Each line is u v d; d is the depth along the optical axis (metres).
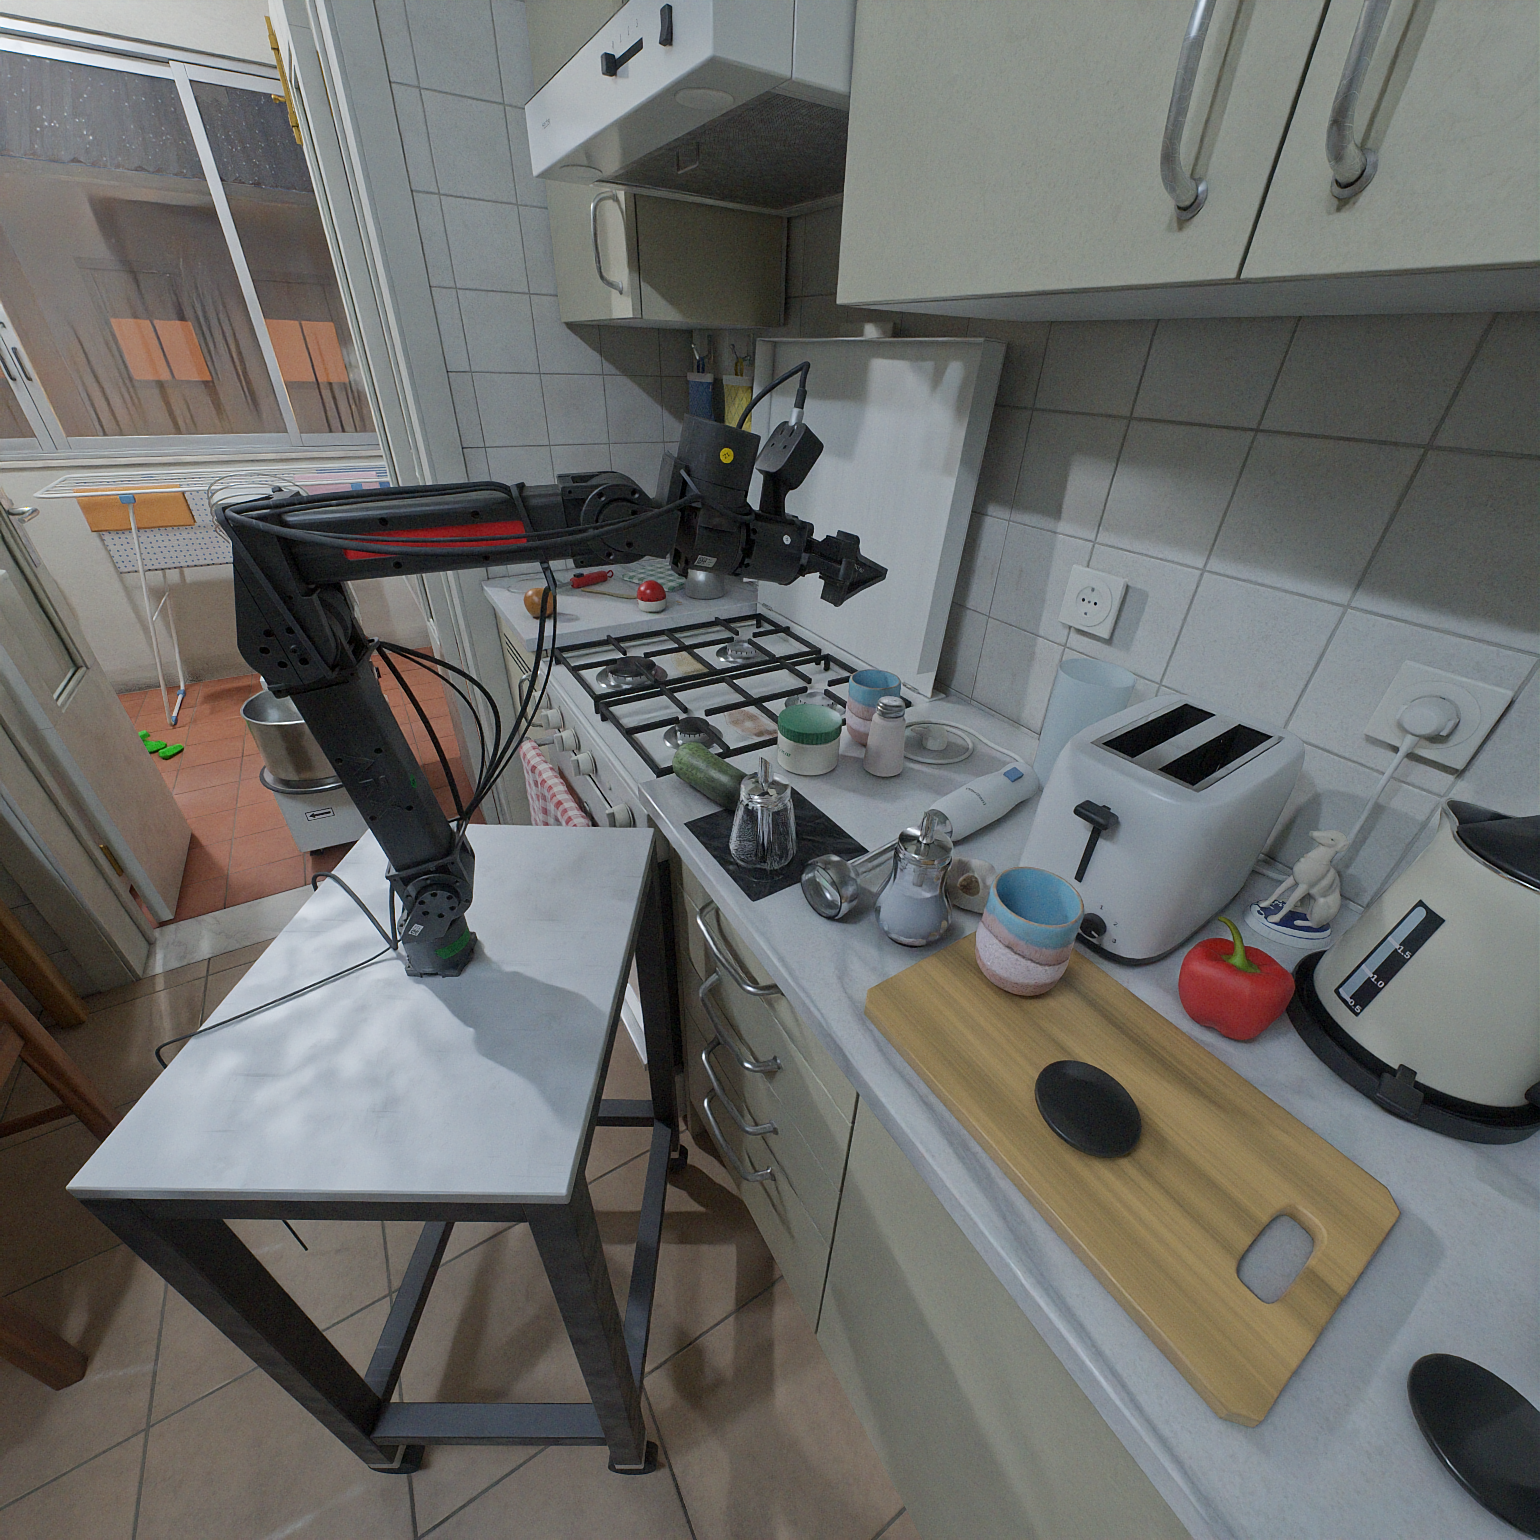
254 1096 0.559
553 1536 0.909
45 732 1.511
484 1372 1.053
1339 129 0.336
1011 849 0.799
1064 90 0.476
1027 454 0.940
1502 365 0.546
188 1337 1.077
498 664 1.770
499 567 1.662
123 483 2.474
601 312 1.273
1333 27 0.354
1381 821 0.697
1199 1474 0.350
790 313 1.302
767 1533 0.918
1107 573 0.868
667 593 1.607
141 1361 1.050
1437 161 0.335
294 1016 0.627
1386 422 0.615
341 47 1.129
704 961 0.976
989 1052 0.544
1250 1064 0.560
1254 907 0.705
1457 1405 0.366
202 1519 0.911
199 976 1.687
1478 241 0.331
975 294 0.580
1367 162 0.353
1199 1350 0.382
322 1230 1.214
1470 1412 0.364
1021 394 0.924
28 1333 0.951
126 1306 1.109
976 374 0.879
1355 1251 0.428
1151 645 0.859
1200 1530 0.343
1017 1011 0.579
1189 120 0.418
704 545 0.530
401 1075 0.580
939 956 0.630
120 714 1.890
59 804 1.524
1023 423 0.933
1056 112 0.484
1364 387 0.621
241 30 2.305
